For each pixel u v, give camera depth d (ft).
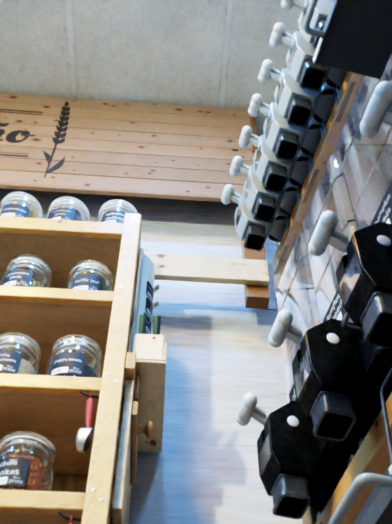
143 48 9.060
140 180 8.080
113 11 8.790
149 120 9.101
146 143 8.695
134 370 4.978
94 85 9.363
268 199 5.879
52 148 8.470
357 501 3.936
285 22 8.846
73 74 9.271
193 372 6.526
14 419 5.159
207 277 6.872
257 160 5.935
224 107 9.525
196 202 8.523
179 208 8.411
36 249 6.420
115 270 6.555
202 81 9.312
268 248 7.951
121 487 4.373
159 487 5.627
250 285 6.926
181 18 8.830
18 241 6.369
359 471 3.818
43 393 4.918
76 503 4.255
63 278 6.617
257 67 9.191
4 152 8.325
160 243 7.897
